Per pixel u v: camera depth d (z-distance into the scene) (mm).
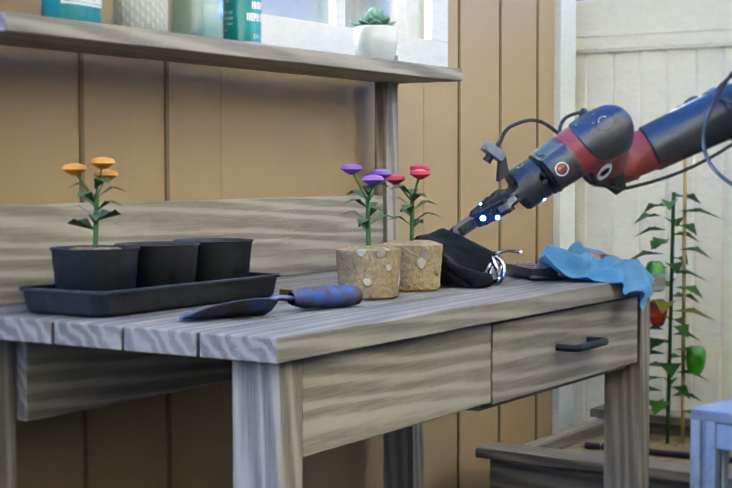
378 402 1824
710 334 3643
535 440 3307
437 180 3142
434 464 3162
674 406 3703
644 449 2596
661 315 3450
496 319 2054
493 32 3346
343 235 2730
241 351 1634
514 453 3056
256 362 1661
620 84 3747
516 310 2107
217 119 2490
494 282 2351
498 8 3364
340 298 1947
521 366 2162
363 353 1792
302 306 1910
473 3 3260
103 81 2248
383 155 2844
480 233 3316
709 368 3648
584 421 3843
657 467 2896
